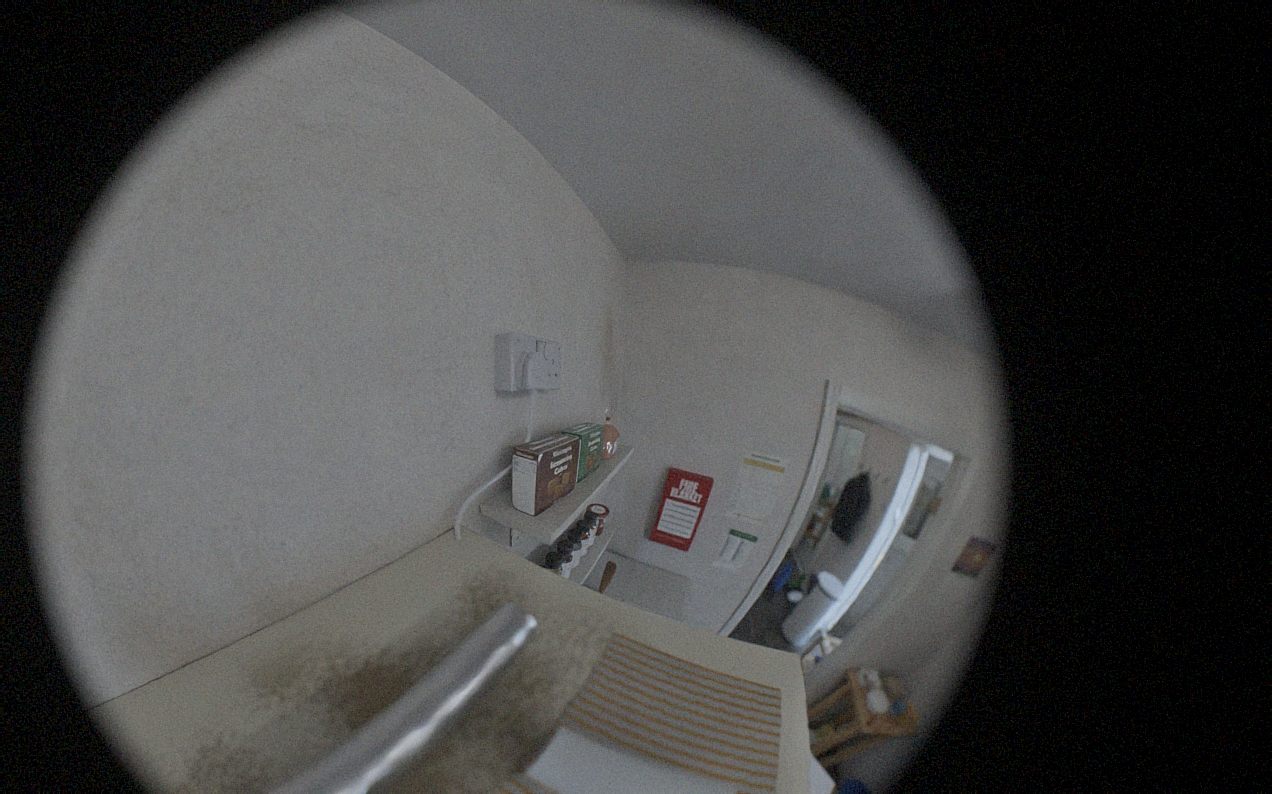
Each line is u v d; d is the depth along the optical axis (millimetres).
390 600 210
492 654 138
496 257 277
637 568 1024
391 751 64
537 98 109
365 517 230
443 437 296
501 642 147
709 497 810
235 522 116
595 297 566
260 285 92
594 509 733
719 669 121
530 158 237
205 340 71
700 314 647
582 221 428
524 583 248
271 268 93
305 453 167
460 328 272
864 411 295
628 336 846
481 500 384
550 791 62
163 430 56
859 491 844
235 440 112
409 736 75
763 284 445
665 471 908
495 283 292
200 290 52
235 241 57
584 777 56
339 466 197
